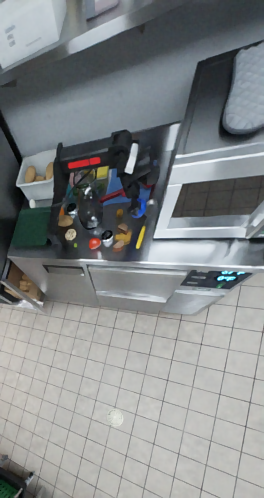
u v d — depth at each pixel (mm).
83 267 1012
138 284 1049
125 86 726
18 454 1841
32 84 790
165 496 1360
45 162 1042
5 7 513
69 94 790
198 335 1458
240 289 1410
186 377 1439
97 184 936
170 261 777
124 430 1533
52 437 1745
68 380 1784
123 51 647
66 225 979
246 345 1339
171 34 591
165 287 1001
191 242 760
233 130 456
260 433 1234
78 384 1741
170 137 816
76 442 1657
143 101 754
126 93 744
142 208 709
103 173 943
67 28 499
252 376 1298
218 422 1322
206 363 1408
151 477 1411
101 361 1700
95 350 1738
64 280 1267
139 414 1513
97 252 909
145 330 1607
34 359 1960
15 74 577
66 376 1798
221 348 1390
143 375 1552
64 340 1871
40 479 1718
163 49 622
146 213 850
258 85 442
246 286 1399
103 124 860
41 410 1832
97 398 1656
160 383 1496
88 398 1685
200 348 1439
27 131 971
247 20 538
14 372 2024
